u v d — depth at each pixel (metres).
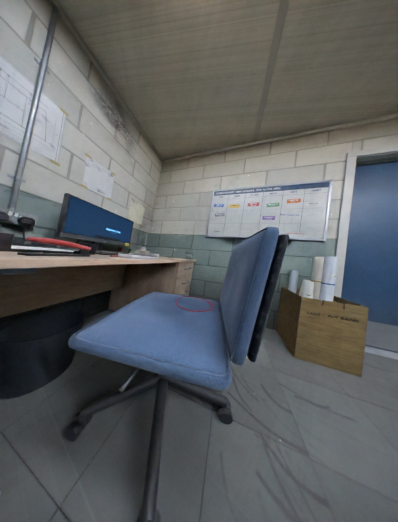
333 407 0.499
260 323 0.264
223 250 1.247
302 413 0.469
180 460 0.336
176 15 0.614
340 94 0.838
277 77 0.788
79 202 0.684
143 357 0.276
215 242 1.281
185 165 1.481
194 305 0.567
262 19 0.605
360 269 0.981
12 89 0.538
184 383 0.465
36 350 0.448
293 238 0.999
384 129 0.942
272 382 0.581
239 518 0.267
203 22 0.626
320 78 0.775
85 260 0.305
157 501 0.277
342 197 0.975
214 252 1.274
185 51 0.720
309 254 1.020
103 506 0.267
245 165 1.253
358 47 0.656
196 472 0.319
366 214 0.998
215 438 0.383
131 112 1.058
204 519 0.263
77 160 0.784
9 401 0.426
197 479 0.309
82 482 0.292
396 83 0.768
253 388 0.545
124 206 1.158
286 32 0.633
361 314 0.673
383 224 0.962
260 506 0.282
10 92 0.535
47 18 0.600
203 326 0.403
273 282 0.264
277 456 0.358
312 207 1.030
